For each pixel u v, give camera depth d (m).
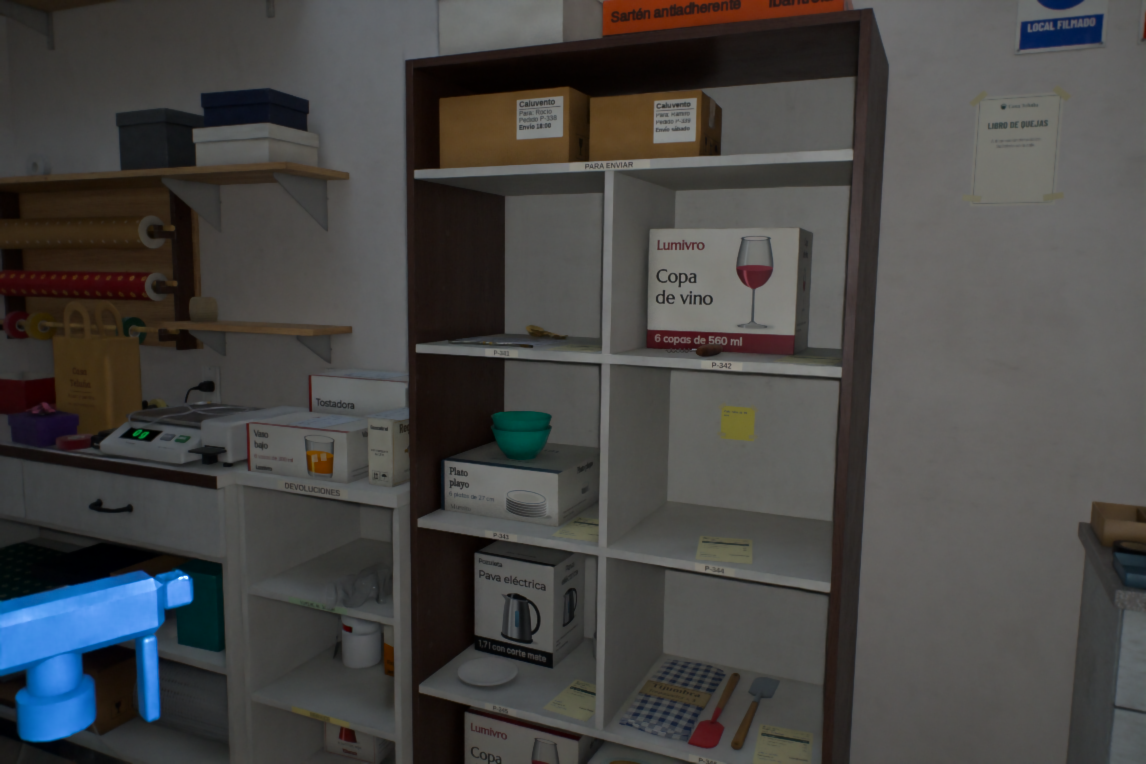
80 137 2.696
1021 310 1.650
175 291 2.476
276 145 2.131
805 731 1.688
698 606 1.983
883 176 1.728
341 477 1.869
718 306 1.670
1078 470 1.638
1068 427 1.638
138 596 0.429
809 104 1.763
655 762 1.895
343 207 2.298
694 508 1.922
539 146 1.650
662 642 2.024
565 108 1.618
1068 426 1.638
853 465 1.522
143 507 2.038
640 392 1.763
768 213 1.821
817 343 1.807
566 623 1.993
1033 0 1.584
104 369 2.277
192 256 2.523
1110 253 1.579
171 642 2.145
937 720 1.797
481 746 1.997
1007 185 1.636
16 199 2.820
